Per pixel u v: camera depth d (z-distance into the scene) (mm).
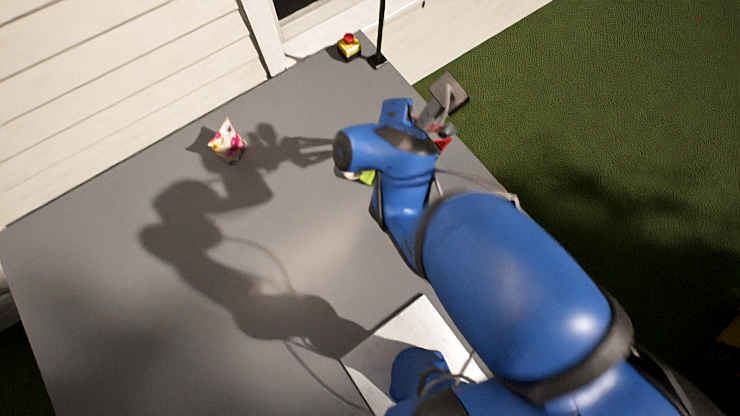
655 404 175
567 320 163
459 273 214
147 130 1126
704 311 1673
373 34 1433
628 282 1718
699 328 1648
